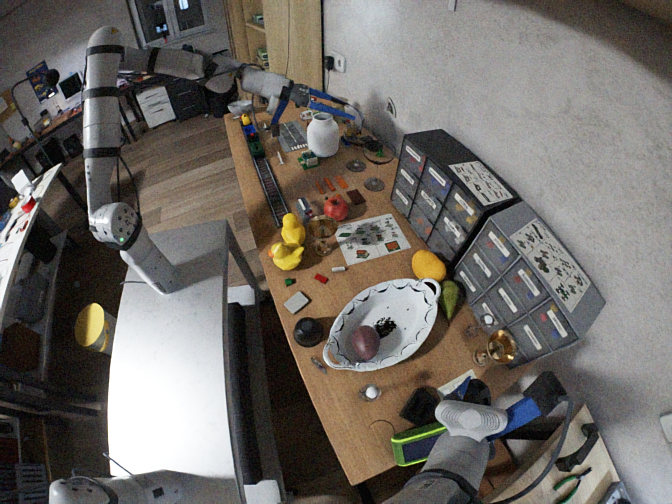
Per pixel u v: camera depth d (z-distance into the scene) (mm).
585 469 262
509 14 326
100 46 302
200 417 474
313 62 1220
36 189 996
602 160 291
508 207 512
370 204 800
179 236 800
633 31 128
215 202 1866
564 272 367
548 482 276
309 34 1082
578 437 321
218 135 2501
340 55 1045
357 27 841
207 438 445
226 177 2046
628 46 150
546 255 392
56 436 716
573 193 377
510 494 285
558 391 194
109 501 167
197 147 2379
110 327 1061
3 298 535
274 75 577
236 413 772
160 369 535
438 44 551
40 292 1039
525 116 425
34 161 2349
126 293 663
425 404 435
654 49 112
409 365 511
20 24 947
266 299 1332
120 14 1789
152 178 2107
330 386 489
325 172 897
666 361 182
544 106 370
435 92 654
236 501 357
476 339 535
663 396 171
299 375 1150
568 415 147
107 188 455
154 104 2491
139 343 571
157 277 601
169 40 2508
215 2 2310
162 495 287
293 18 983
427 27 550
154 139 2600
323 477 847
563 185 396
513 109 446
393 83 815
